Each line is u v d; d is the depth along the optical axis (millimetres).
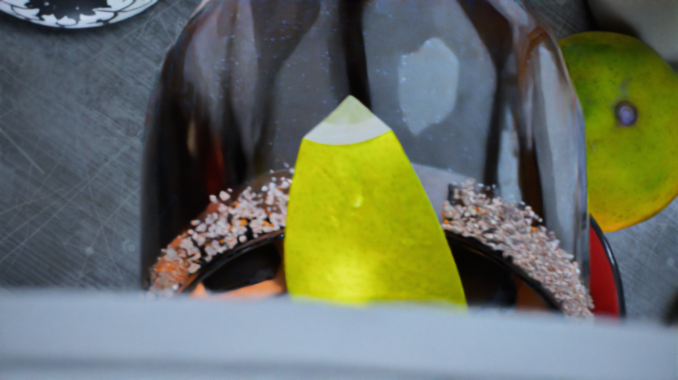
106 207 545
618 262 610
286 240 214
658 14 583
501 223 229
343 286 213
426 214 209
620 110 548
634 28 602
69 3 518
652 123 551
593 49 561
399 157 206
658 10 581
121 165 550
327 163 207
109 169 548
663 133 552
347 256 210
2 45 542
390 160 206
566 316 232
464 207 227
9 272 530
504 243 227
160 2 564
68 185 542
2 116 538
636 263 613
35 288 532
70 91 548
